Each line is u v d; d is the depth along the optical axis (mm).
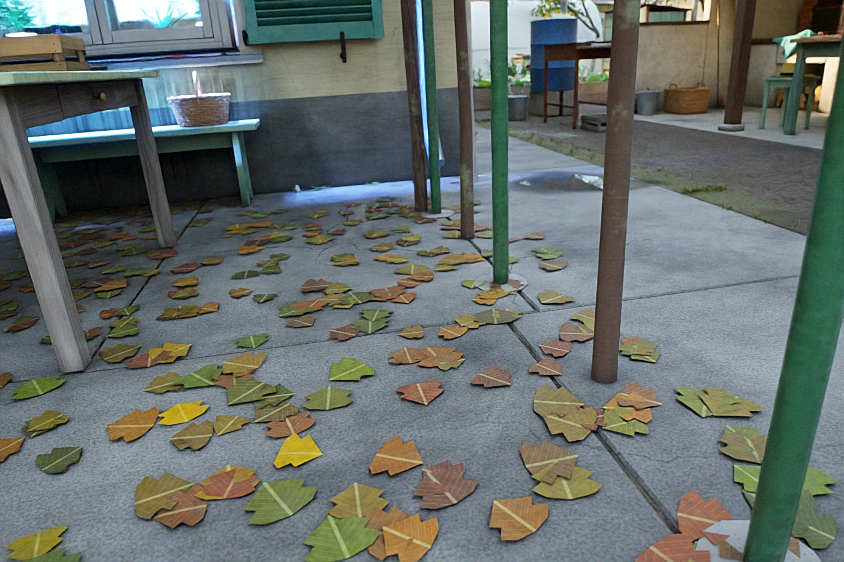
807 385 678
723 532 872
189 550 902
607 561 841
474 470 1048
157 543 918
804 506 911
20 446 1185
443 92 3536
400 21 3347
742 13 4761
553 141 5027
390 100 3490
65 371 1476
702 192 2977
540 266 2024
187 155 3368
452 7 3376
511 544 882
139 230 2852
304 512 970
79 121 3191
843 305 644
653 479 999
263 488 1026
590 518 923
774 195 2844
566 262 2050
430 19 2498
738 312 1610
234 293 1950
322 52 3321
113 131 3145
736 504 931
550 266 2029
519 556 860
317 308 1783
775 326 1517
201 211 3155
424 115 3460
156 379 1415
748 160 3756
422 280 1969
